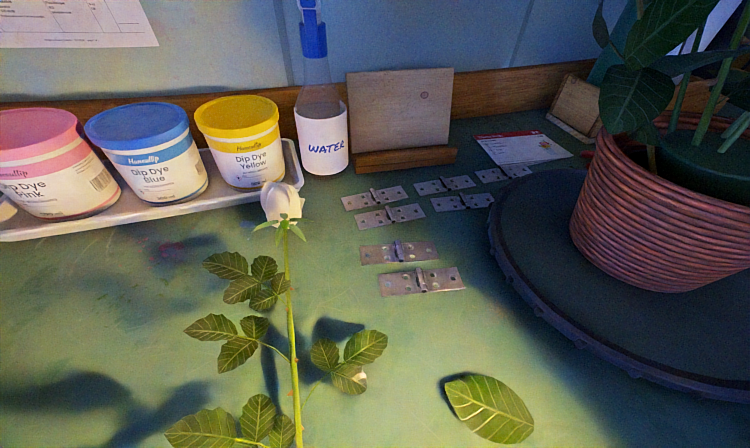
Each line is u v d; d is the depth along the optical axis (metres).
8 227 0.405
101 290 0.351
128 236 0.408
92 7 0.407
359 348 0.295
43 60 0.436
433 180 0.514
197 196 0.463
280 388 0.285
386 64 0.566
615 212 0.303
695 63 0.219
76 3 0.402
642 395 0.292
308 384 0.288
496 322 0.338
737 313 0.320
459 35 0.570
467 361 0.308
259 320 0.303
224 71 0.500
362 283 0.368
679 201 0.251
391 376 0.295
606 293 0.330
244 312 0.337
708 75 0.621
